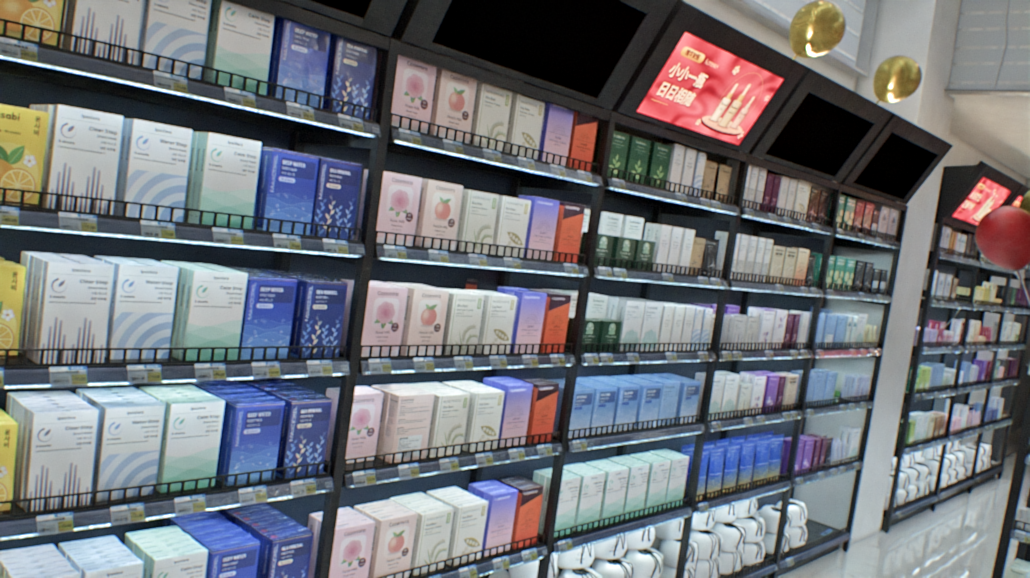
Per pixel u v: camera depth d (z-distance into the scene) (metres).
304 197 2.008
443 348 2.377
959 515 5.966
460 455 2.488
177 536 2.020
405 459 2.365
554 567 3.042
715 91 3.013
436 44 2.176
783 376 4.008
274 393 2.126
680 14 2.639
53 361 1.662
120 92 2.005
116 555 1.871
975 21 4.954
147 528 2.246
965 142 6.565
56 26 1.577
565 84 2.549
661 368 3.923
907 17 4.808
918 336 5.247
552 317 2.733
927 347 5.328
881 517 5.308
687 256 3.254
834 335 4.358
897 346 5.056
